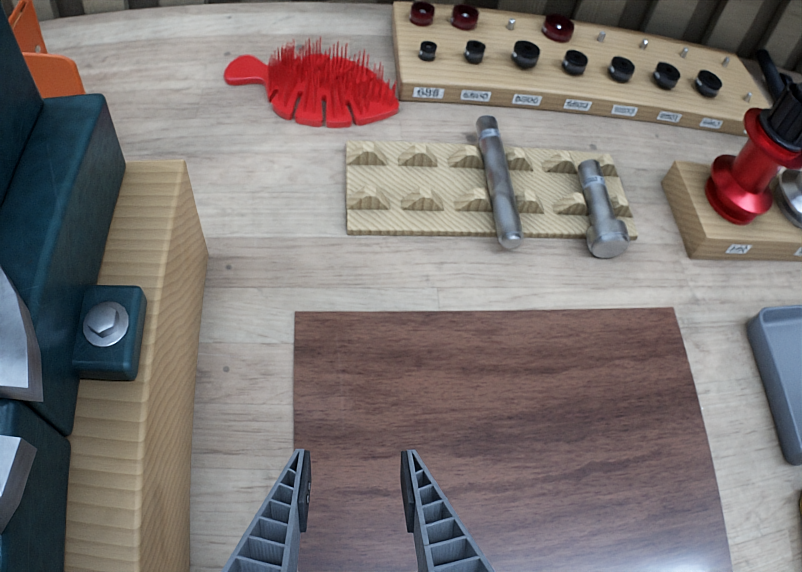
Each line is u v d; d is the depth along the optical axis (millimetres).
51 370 212
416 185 456
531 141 512
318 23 569
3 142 214
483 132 474
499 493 344
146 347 261
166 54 520
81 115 255
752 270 471
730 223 453
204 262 390
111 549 209
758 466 372
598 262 450
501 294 423
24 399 178
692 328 429
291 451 343
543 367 394
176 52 523
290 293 401
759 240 449
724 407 395
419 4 543
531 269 438
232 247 414
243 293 396
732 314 442
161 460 263
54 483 202
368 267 420
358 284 412
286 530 154
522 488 348
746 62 672
